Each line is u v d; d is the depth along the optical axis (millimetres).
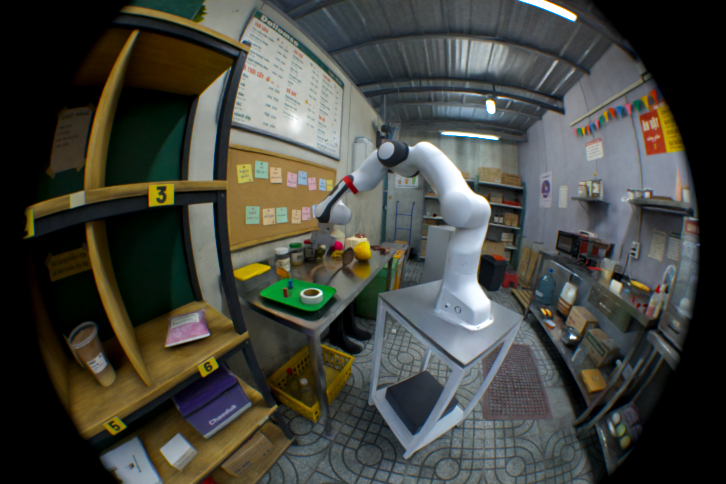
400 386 798
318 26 955
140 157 251
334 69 1057
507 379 911
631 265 423
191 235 494
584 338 715
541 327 1376
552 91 1020
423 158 566
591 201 915
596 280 588
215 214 326
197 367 261
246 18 324
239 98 521
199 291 501
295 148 926
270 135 732
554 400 560
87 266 127
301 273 836
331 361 1166
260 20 382
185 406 244
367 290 1742
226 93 260
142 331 267
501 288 2434
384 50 1339
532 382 792
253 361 426
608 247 624
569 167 1294
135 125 196
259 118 649
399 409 687
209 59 213
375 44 1207
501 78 1301
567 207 1443
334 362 1156
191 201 261
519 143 2705
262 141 714
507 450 408
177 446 158
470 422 675
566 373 711
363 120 1688
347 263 950
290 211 967
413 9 693
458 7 546
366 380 1086
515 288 2382
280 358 980
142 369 145
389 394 773
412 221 4077
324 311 548
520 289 2340
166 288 391
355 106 1481
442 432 578
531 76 1004
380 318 715
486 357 1175
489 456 421
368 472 468
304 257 1039
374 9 753
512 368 993
